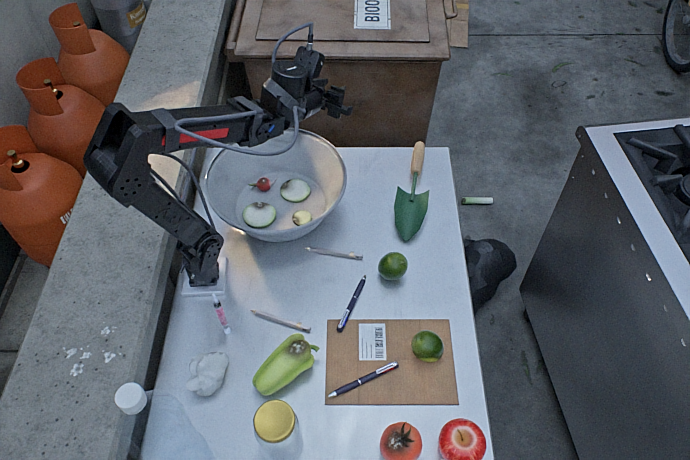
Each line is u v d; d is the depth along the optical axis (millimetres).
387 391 1010
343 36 1519
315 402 1002
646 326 1267
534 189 2444
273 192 1292
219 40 1536
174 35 1494
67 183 1932
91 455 852
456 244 1207
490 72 2926
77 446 860
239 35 1537
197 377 988
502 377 1934
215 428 975
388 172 1333
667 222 1258
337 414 989
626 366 1368
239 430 973
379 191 1298
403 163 1351
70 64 2284
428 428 974
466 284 1148
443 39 1523
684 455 1179
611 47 3050
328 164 1262
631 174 1340
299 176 1321
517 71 2930
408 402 998
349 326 1087
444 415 987
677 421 1191
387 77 1561
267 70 1552
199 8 1570
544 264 1787
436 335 1017
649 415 1292
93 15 2927
